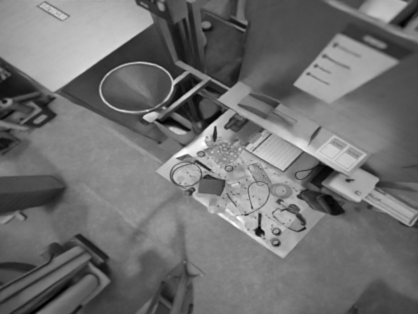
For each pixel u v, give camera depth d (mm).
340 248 1507
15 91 1898
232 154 817
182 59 978
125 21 676
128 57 722
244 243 1532
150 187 1658
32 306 1063
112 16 683
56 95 1901
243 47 1169
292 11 325
